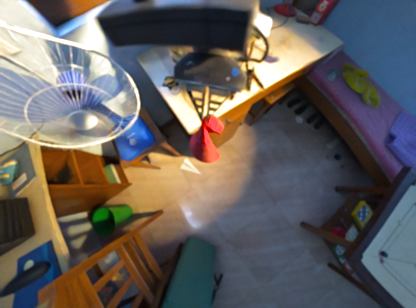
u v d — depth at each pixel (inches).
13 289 10.30
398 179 20.96
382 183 30.00
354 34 32.76
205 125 9.85
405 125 28.55
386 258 17.41
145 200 42.03
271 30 21.30
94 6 12.52
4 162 15.23
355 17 30.53
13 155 15.52
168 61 19.08
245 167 44.32
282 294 33.61
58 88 11.09
